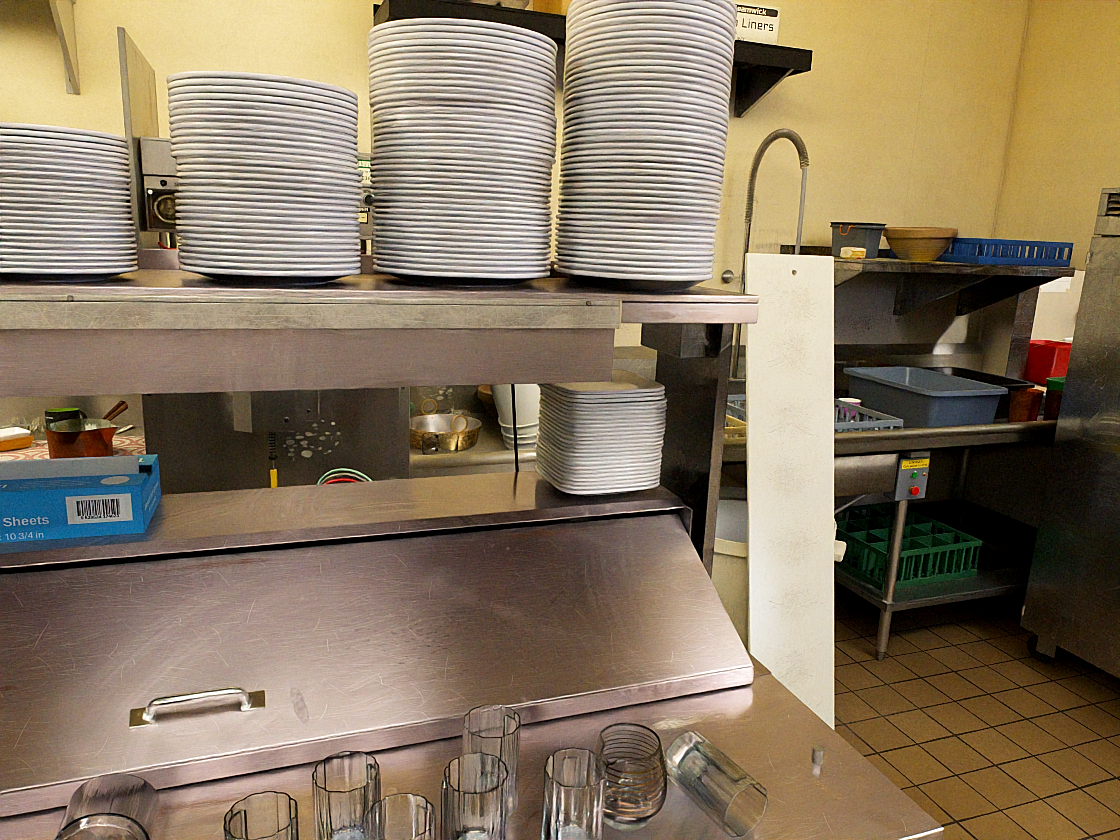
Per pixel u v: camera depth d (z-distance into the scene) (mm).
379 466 2162
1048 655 3124
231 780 938
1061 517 2947
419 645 1090
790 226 3476
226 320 947
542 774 972
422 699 1033
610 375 1156
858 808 937
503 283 1141
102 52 2493
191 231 990
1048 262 3340
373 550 1191
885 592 3047
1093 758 2569
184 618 1049
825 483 2411
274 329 985
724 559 2427
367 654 1064
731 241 3394
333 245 1028
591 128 1134
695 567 1297
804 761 1017
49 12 2425
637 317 1153
